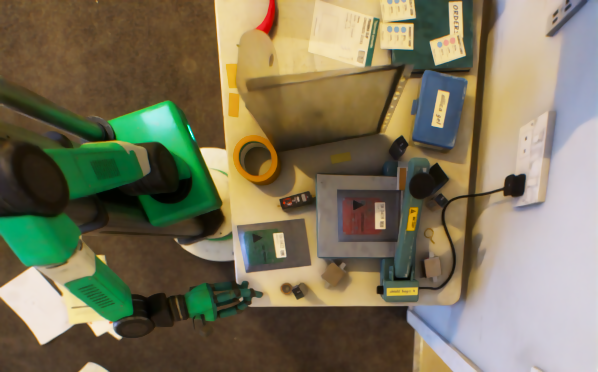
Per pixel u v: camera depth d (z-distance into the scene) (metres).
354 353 1.691
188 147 0.898
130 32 1.302
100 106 1.348
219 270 1.536
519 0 0.662
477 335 0.873
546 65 0.579
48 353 1.545
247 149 0.761
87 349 1.558
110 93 1.341
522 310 0.659
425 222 0.851
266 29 0.710
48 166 0.472
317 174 0.744
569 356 0.527
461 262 0.884
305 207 0.815
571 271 0.521
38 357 1.545
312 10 0.725
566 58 0.529
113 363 1.585
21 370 1.551
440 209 0.848
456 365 0.980
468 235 0.927
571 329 0.522
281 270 0.843
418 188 0.590
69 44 1.292
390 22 0.743
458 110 0.753
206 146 1.417
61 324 1.521
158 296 0.703
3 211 0.446
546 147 0.565
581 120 0.497
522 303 0.659
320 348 1.668
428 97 0.741
